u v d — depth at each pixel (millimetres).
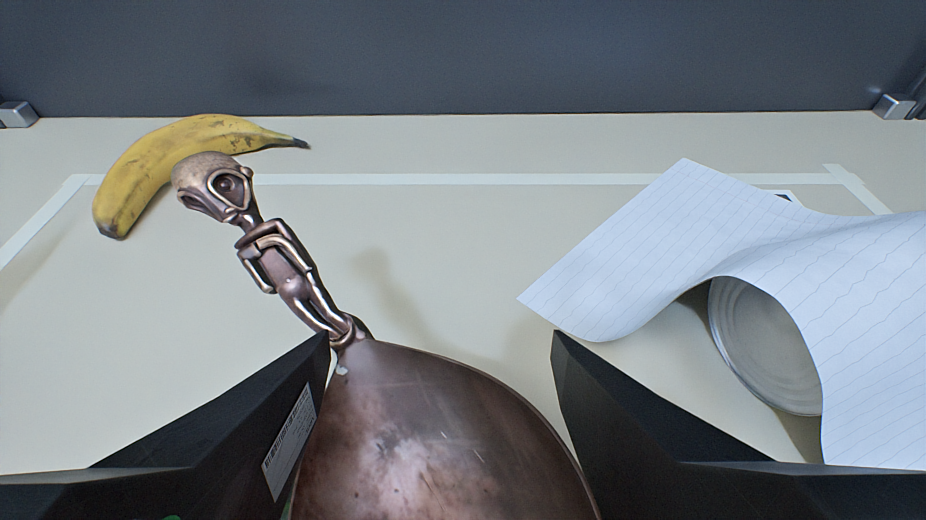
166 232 301
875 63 390
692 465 66
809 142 382
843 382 161
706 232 300
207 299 260
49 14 350
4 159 364
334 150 374
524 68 388
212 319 249
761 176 346
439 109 414
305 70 386
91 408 212
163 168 323
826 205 321
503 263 280
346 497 119
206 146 344
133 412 211
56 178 345
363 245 292
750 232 297
